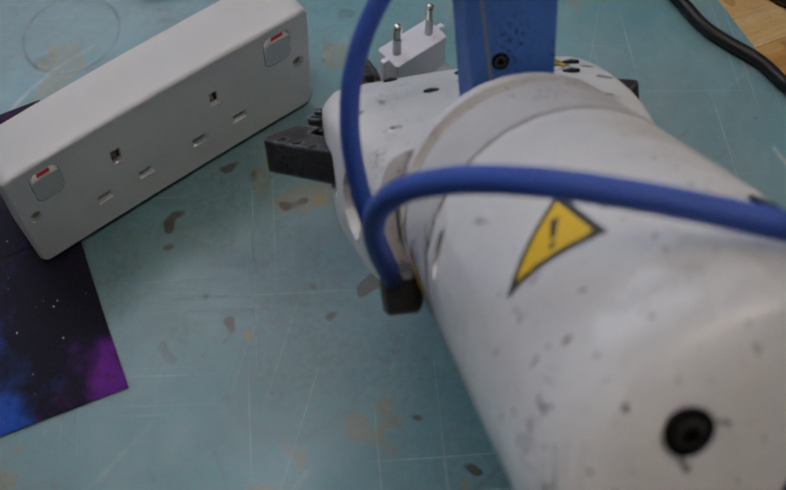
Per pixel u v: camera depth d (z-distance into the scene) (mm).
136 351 430
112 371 424
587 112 227
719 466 143
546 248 177
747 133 498
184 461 407
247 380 425
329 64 510
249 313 441
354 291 448
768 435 143
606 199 150
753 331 139
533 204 193
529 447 157
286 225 463
